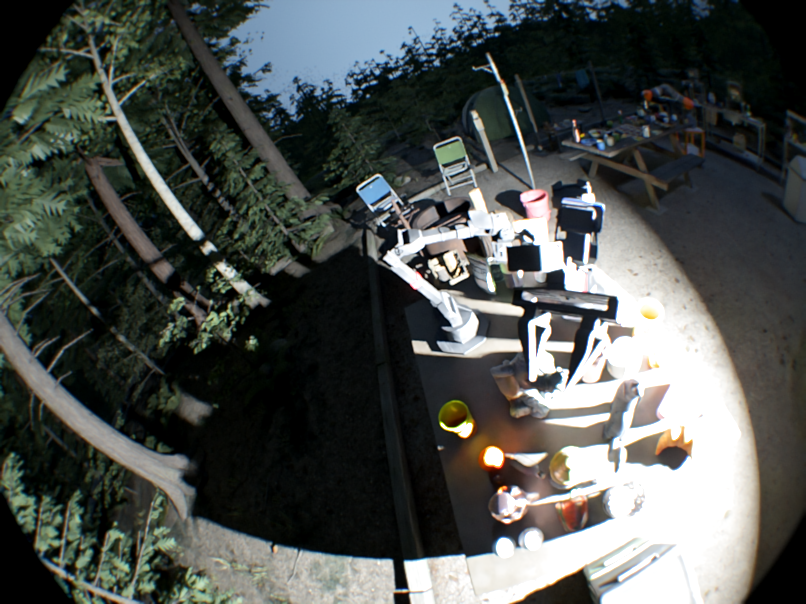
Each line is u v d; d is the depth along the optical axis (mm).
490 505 322
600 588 326
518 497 364
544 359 517
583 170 3035
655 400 441
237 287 3926
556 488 452
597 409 530
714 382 772
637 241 1799
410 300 2806
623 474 380
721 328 893
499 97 5320
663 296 1361
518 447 578
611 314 210
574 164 3268
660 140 2627
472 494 542
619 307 204
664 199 1878
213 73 3612
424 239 683
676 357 463
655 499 283
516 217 2969
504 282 1019
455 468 616
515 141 5094
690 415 347
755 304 702
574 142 2149
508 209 3179
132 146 1982
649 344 543
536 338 315
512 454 573
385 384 2029
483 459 559
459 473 600
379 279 3416
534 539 345
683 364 437
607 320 219
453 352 894
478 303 1010
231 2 2367
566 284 250
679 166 1492
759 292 693
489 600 694
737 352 715
